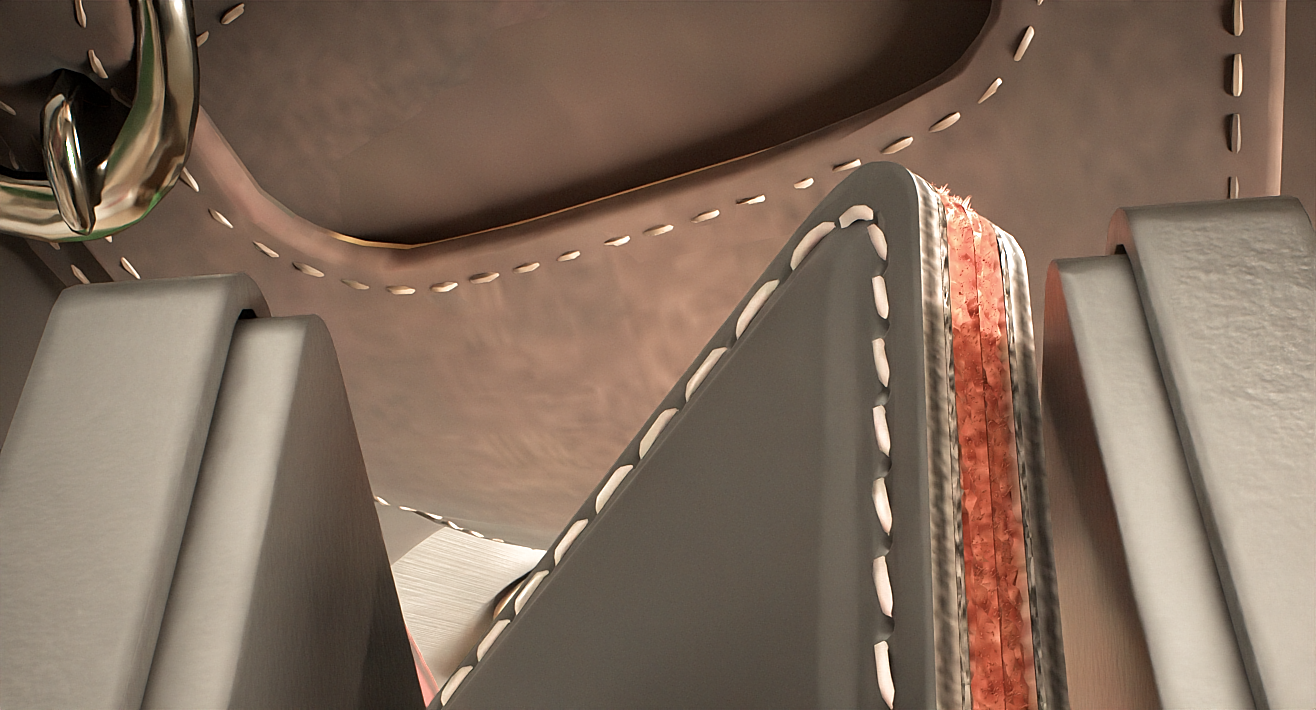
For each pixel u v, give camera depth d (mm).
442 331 125
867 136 110
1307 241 58
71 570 52
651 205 115
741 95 114
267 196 123
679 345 121
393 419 134
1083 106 106
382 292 124
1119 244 62
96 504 53
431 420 133
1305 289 57
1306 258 58
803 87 113
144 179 119
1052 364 63
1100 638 57
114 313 59
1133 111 106
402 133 120
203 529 54
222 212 123
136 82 117
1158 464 54
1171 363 55
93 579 51
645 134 116
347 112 119
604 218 116
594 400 126
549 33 114
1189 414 53
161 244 125
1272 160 105
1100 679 58
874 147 110
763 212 114
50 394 57
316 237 123
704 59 113
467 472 138
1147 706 50
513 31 115
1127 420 55
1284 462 52
